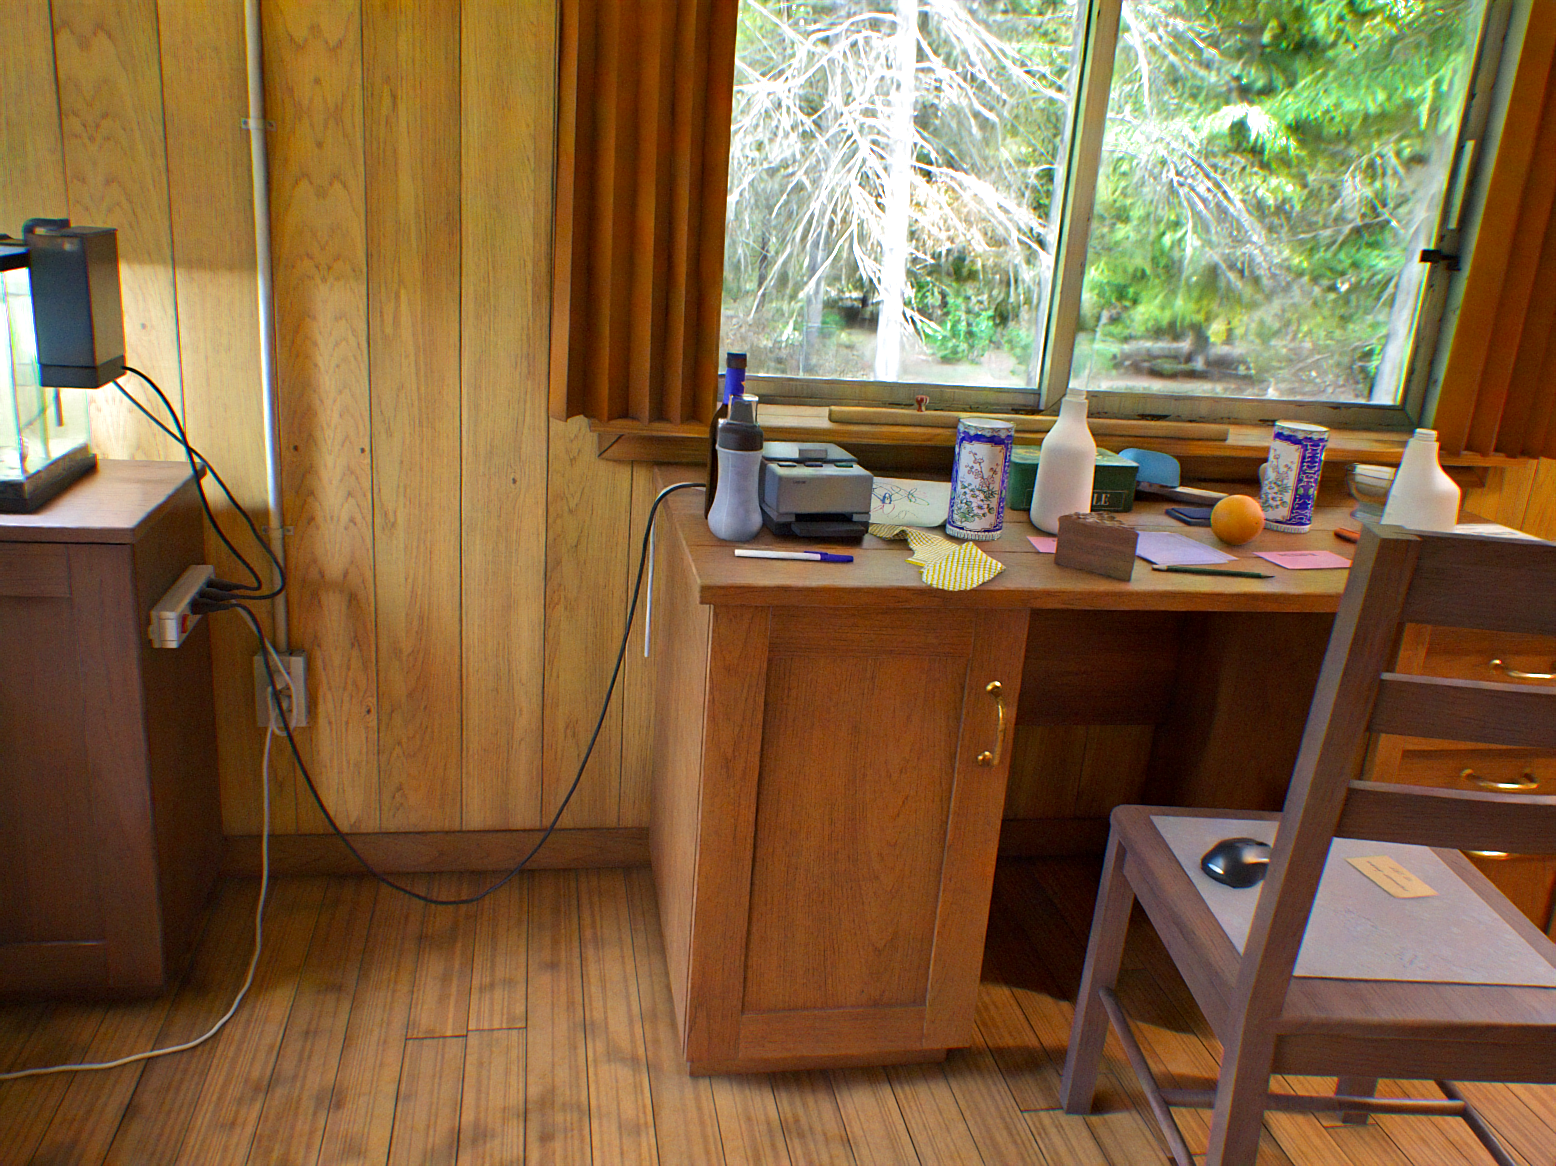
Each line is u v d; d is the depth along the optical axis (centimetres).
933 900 169.2
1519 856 184.9
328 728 211.3
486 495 204.0
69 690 164.1
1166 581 160.9
